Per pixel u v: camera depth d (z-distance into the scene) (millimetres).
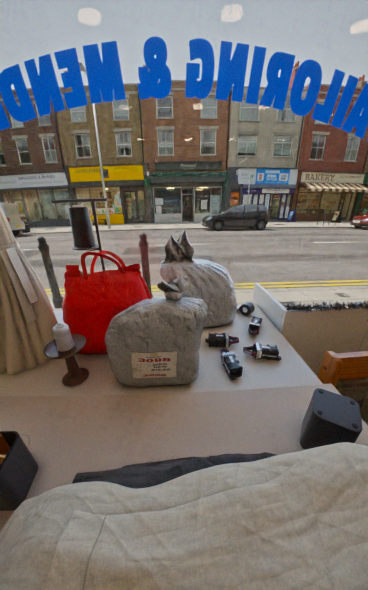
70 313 672
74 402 519
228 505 216
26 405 508
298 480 233
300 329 848
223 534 195
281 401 515
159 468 319
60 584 148
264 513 204
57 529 189
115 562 167
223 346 764
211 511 215
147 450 413
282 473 247
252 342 793
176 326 513
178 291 525
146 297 706
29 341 647
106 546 180
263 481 245
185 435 442
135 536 194
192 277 785
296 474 240
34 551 173
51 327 678
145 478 287
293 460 264
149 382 584
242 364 684
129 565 167
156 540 193
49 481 358
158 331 518
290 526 195
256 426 457
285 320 827
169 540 193
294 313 815
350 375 637
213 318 859
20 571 163
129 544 187
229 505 216
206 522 205
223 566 173
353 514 198
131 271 682
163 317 516
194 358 564
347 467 238
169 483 254
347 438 347
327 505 209
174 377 577
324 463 249
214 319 861
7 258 571
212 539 190
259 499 216
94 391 588
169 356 541
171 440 432
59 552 165
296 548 178
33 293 627
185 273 790
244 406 505
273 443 421
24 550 182
